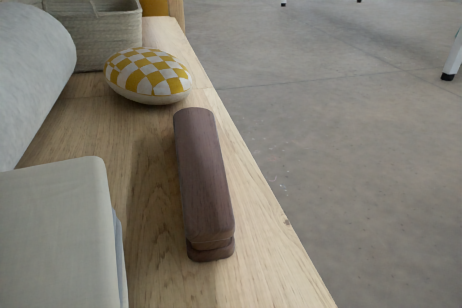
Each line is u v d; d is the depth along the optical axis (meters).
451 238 0.750
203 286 0.329
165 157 0.520
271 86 1.499
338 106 1.323
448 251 0.719
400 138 1.115
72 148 0.539
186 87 0.639
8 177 0.281
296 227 0.766
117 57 0.679
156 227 0.395
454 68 1.527
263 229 0.393
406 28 2.425
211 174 0.410
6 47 0.486
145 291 0.325
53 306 0.187
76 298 0.191
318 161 0.995
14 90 0.440
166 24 1.295
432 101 1.366
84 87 0.753
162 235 0.384
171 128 0.600
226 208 0.359
